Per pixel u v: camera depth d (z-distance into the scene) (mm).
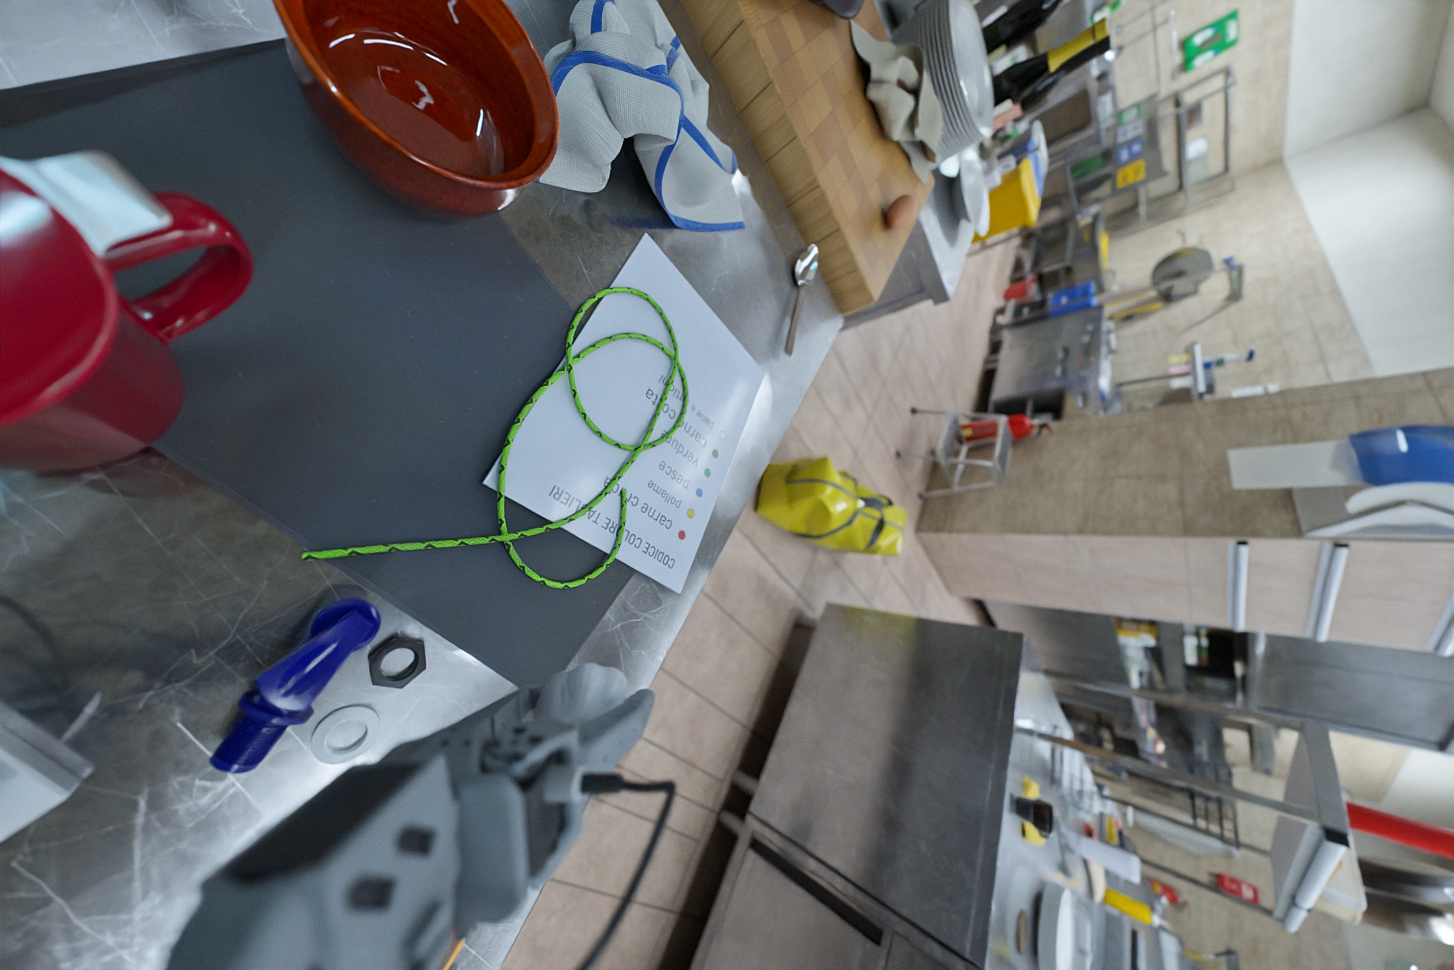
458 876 131
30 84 195
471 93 307
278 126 250
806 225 618
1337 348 3070
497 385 325
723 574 1695
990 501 2748
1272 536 1836
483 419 317
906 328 3022
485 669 312
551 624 343
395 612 279
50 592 194
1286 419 2083
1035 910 1274
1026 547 2551
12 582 188
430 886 113
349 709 258
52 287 121
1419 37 3699
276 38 254
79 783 197
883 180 701
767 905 1301
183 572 220
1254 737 3675
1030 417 2870
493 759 142
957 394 3676
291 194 253
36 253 120
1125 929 1948
